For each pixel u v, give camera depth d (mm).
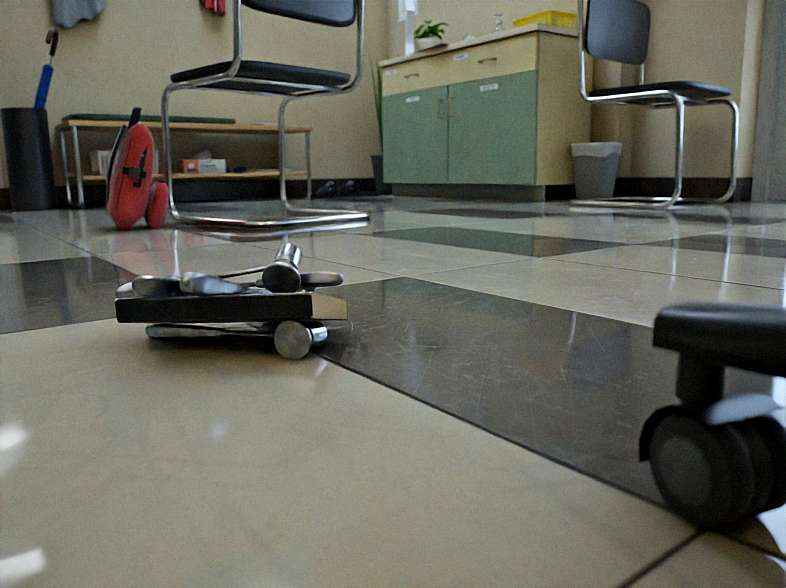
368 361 517
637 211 2240
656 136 2956
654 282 852
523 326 624
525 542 262
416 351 544
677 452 271
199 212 2556
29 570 246
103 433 379
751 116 2711
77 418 402
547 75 2845
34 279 956
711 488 255
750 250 1163
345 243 1366
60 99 3156
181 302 522
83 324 658
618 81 2947
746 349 246
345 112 4179
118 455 349
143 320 530
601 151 2833
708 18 2687
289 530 274
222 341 584
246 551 258
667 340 278
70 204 3125
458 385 456
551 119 2905
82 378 482
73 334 617
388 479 318
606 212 2206
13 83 3021
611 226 1676
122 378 481
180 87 1884
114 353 549
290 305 505
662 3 2842
